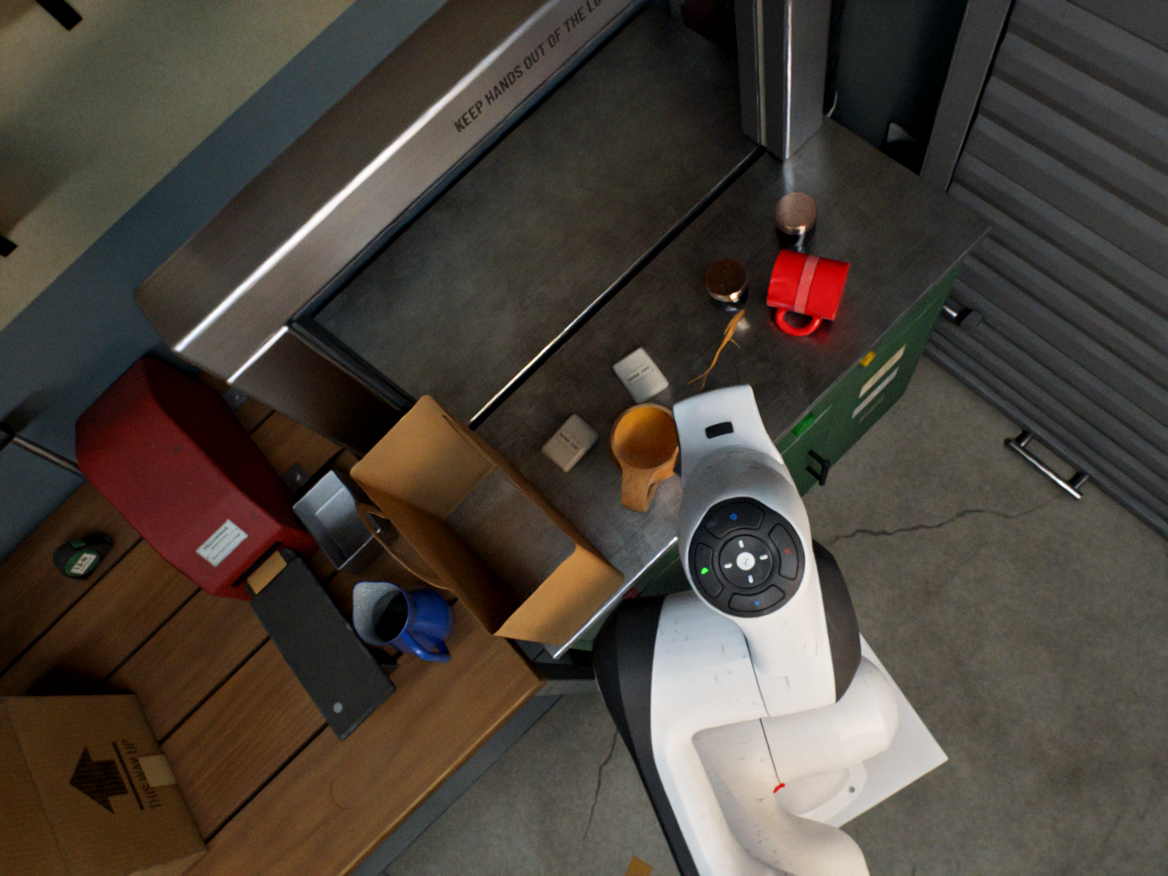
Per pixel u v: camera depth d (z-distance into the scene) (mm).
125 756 1046
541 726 1783
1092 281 1240
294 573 1060
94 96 910
